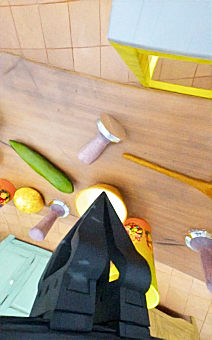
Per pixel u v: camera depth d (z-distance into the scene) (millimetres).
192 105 232
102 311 95
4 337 61
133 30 198
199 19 182
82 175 341
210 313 1898
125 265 93
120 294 89
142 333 85
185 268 377
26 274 1960
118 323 82
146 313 91
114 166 309
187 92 926
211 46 188
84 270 82
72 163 333
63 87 269
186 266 374
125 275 90
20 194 378
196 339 1850
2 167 393
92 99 264
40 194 402
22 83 285
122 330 81
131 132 270
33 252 2179
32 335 65
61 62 1158
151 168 279
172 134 255
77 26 1050
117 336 80
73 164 334
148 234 323
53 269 109
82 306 76
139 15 192
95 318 97
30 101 296
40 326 69
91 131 289
